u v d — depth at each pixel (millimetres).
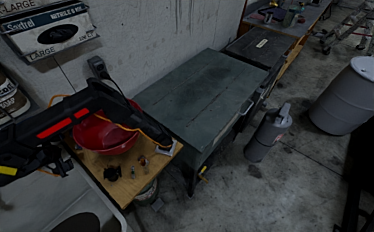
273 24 1694
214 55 1301
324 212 1408
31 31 509
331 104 1732
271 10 1897
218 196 1493
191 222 1366
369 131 1863
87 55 749
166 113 924
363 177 1475
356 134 1911
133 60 962
